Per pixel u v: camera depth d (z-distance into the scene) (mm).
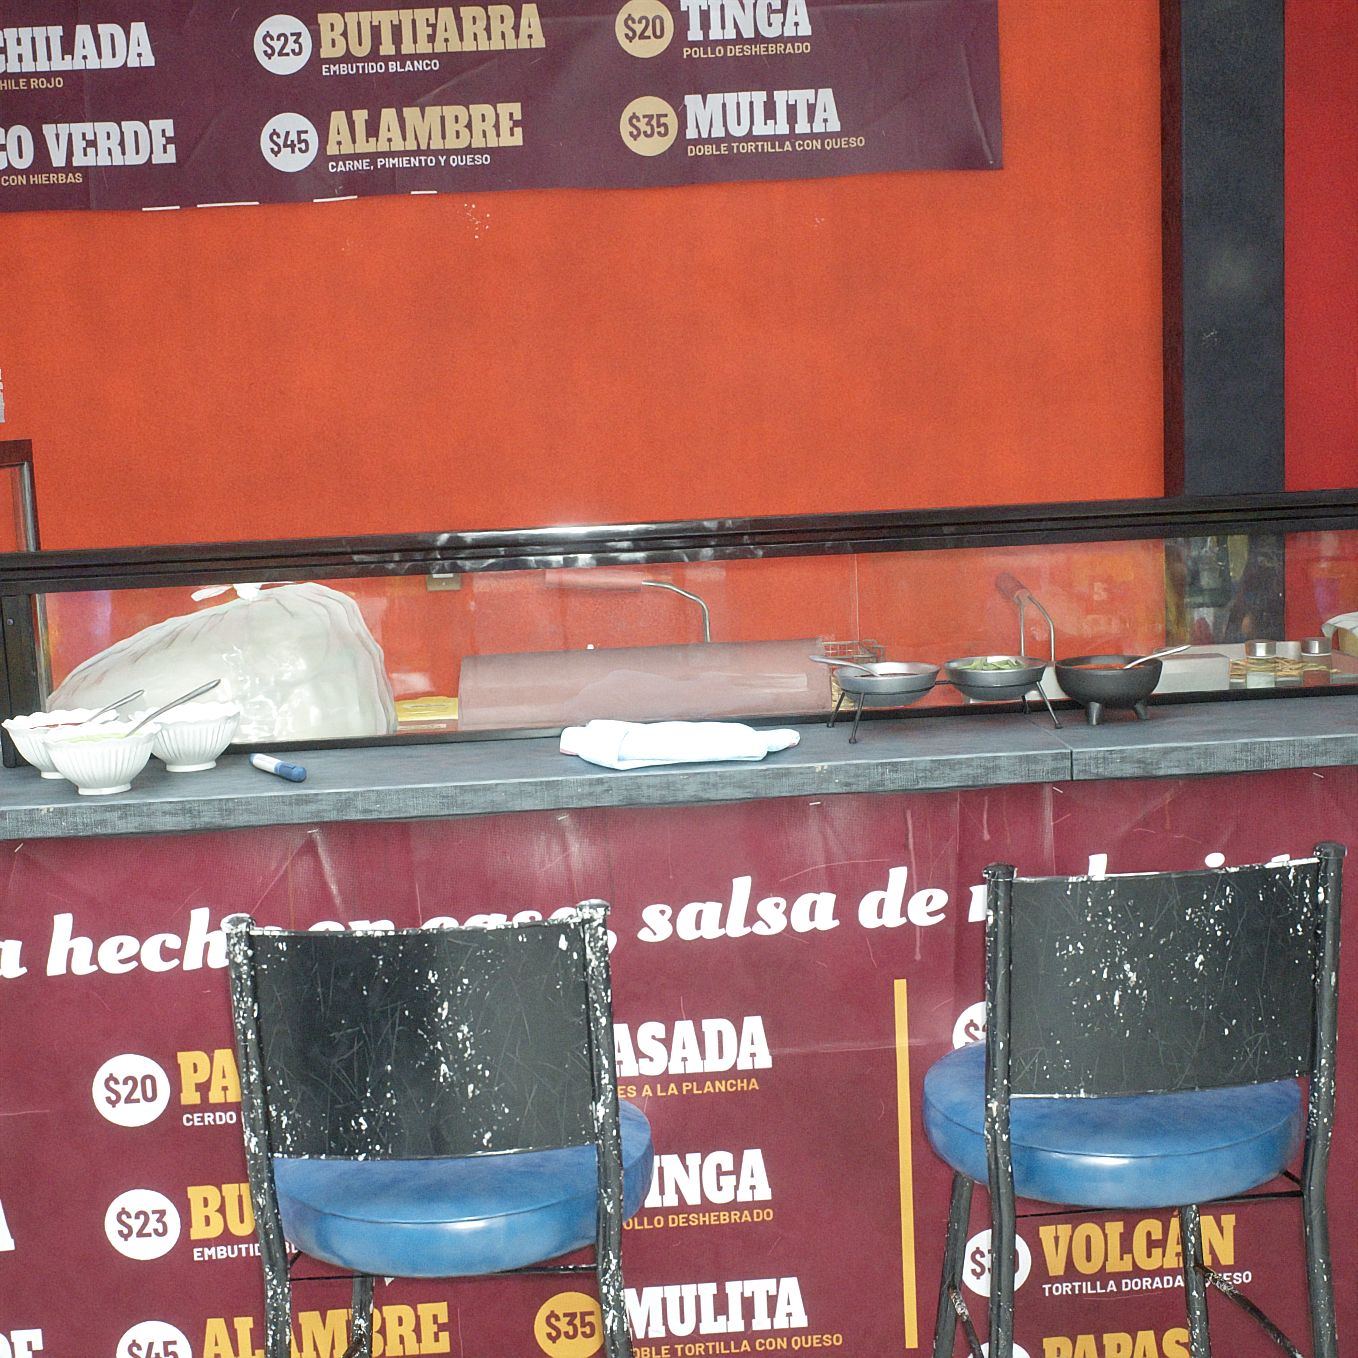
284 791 2054
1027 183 3870
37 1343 2137
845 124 3850
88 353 3935
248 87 3852
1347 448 3937
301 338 3927
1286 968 1755
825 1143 2161
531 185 3864
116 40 3842
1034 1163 1800
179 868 2076
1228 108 3727
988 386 3927
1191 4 3696
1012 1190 1778
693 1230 2165
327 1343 2155
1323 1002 1767
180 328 3926
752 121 3847
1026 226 3882
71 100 3859
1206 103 3723
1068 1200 1793
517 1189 1728
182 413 3950
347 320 3921
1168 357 3879
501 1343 2169
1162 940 1724
